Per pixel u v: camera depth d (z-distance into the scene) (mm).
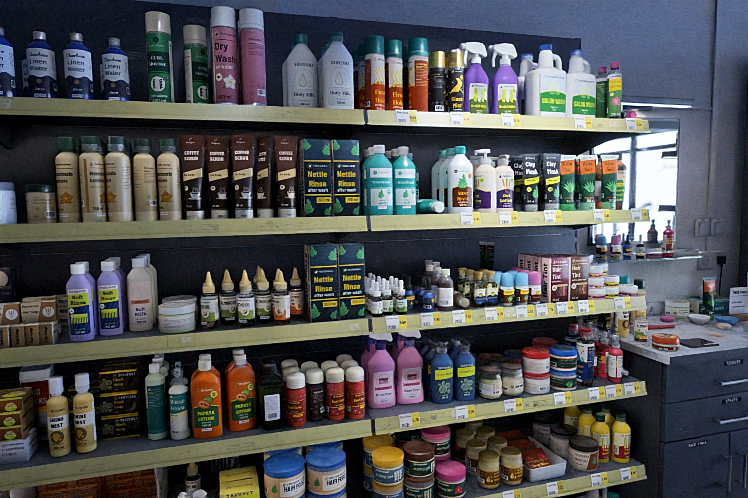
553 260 1720
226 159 1459
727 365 1887
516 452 1745
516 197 1764
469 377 1679
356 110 1475
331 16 1912
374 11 1956
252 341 1428
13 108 1233
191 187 1409
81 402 1358
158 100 1376
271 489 1504
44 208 1319
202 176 1425
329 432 1506
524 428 2168
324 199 1489
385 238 1926
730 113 2488
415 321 1566
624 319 2037
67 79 1314
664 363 1827
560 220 1678
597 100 1831
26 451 1330
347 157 1498
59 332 1367
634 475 1827
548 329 2163
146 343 1354
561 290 1739
